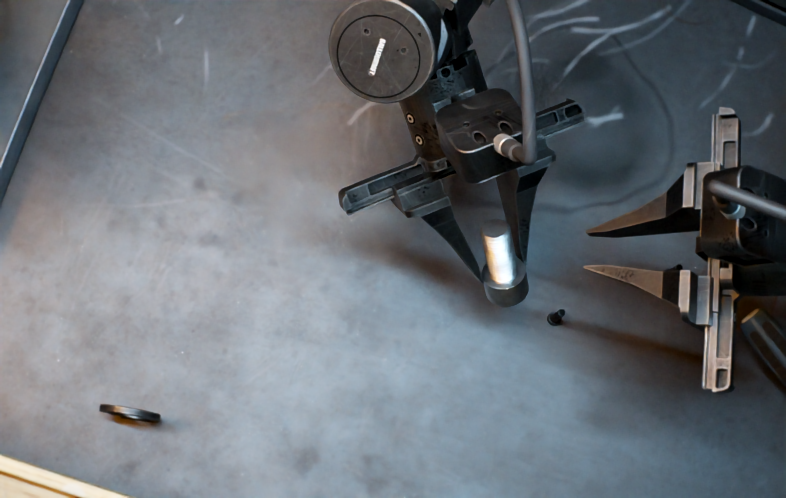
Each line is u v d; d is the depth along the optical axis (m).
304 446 0.773
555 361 0.801
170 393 0.776
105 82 0.830
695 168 0.615
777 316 0.822
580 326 0.809
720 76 0.869
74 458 0.759
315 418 0.779
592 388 0.798
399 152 0.832
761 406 0.804
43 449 0.759
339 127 0.834
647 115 0.855
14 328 0.778
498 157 0.591
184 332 0.787
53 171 0.809
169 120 0.826
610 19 0.874
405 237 0.816
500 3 0.870
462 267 0.814
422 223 0.820
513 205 0.701
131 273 0.795
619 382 0.801
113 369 0.777
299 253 0.808
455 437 0.783
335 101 0.839
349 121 0.836
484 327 0.804
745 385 0.807
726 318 0.612
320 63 0.846
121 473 0.759
